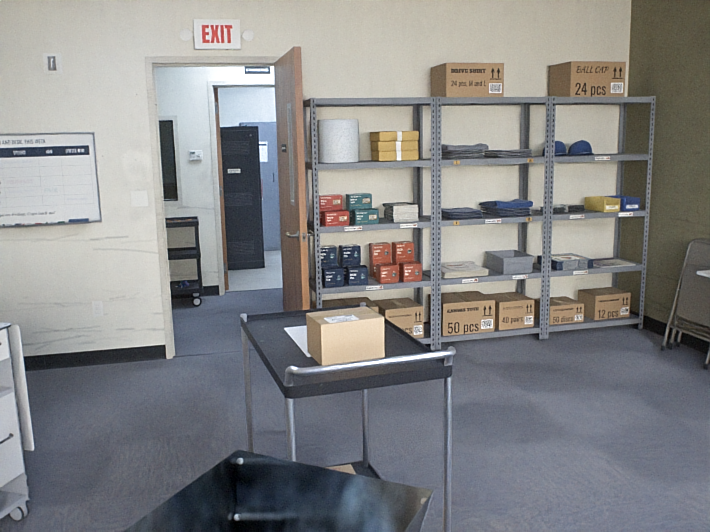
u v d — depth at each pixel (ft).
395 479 10.587
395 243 16.989
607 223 18.970
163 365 16.223
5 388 9.225
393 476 10.683
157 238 16.151
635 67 17.996
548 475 10.583
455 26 16.961
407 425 12.565
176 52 15.545
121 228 15.953
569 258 17.807
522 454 11.307
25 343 15.900
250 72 22.360
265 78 22.523
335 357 7.251
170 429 12.602
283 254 16.491
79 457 11.527
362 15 16.379
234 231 27.627
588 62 16.603
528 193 18.239
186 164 22.423
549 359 16.032
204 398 14.094
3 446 9.121
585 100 16.671
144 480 10.706
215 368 15.937
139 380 15.231
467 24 17.024
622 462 10.927
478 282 16.864
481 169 17.801
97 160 15.561
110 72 15.292
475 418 12.800
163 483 10.603
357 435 12.191
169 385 14.884
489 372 15.259
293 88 13.516
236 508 5.485
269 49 16.016
